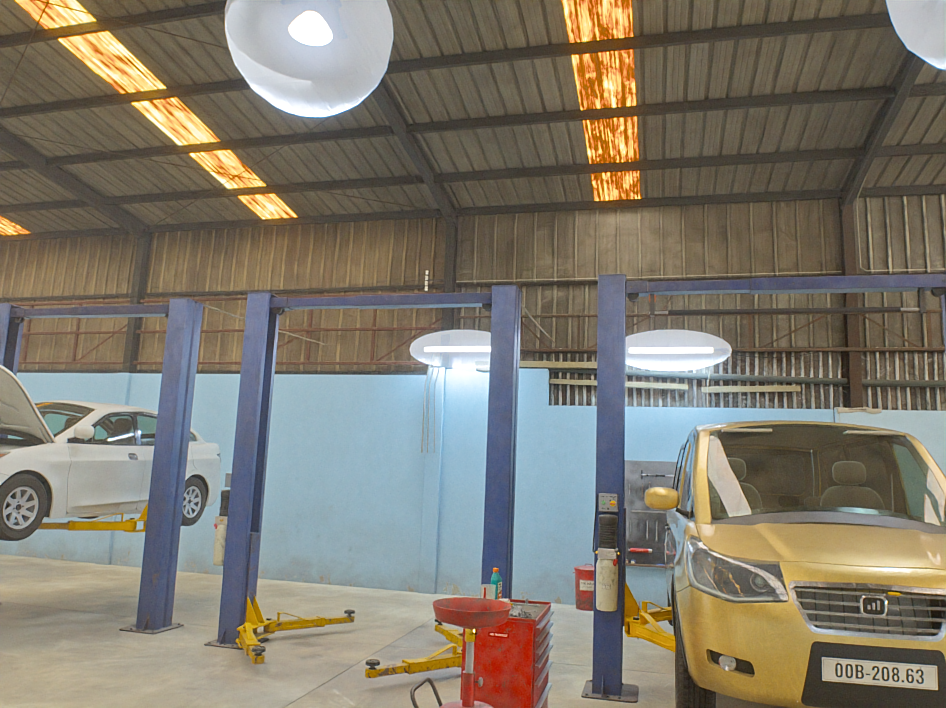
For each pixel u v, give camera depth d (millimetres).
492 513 6670
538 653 4487
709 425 5723
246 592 7212
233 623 7111
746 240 10746
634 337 10888
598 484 6210
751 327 10527
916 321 9997
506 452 6733
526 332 11337
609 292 6462
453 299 7191
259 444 7686
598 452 6254
